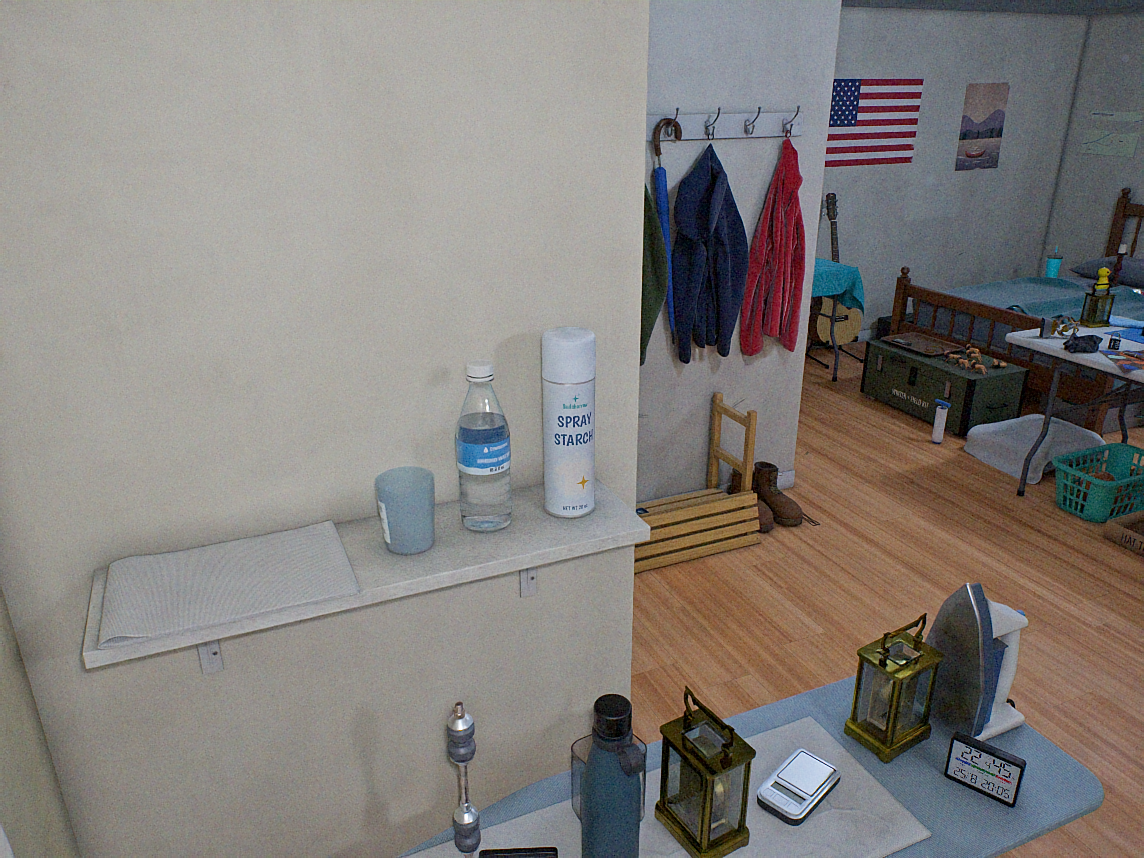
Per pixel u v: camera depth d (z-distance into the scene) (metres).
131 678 1.024
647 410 3.632
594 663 1.315
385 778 1.229
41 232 0.833
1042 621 3.077
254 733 1.118
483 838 1.138
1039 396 5.274
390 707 1.190
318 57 0.878
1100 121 6.286
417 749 1.234
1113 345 3.645
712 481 3.839
